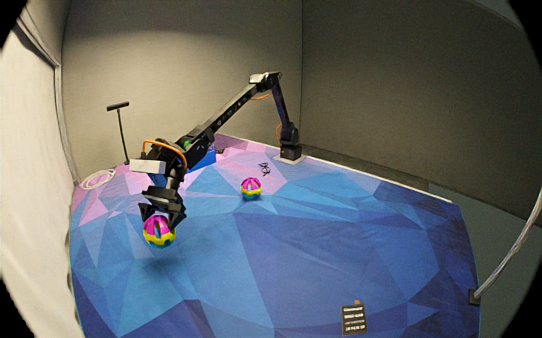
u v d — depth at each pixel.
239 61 2.140
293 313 0.305
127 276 0.327
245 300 0.336
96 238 0.407
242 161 1.059
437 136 2.106
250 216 0.623
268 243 0.510
